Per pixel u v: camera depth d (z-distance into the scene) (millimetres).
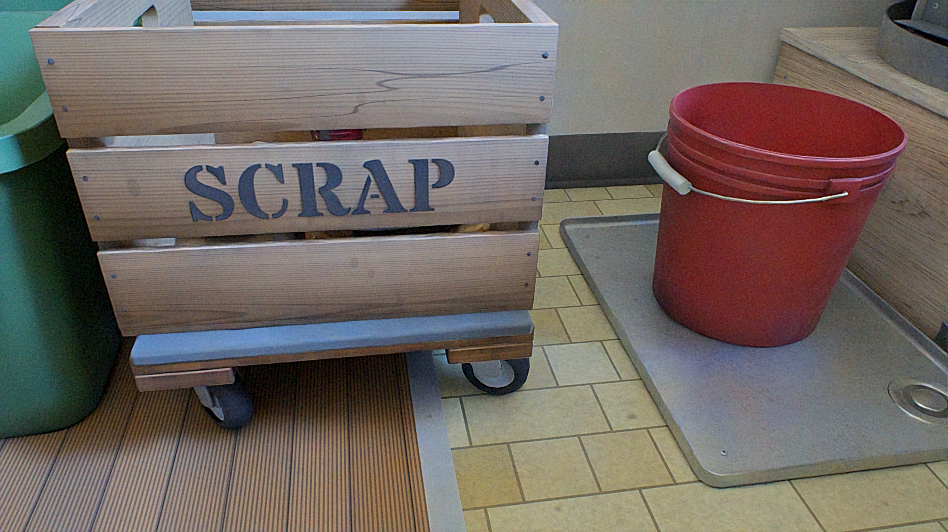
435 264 633
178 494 652
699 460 677
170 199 561
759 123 936
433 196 596
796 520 647
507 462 696
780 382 803
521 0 613
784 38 1125
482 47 534
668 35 1128
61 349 667
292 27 507
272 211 581
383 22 927
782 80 1146
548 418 751
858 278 971
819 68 1054
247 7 892
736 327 842
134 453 692
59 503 639
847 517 651
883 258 951
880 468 704
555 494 664
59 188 638
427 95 548
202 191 561
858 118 857
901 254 919
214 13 996
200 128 535
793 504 662
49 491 650
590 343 864
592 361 834
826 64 1038
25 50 864
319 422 736
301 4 899
